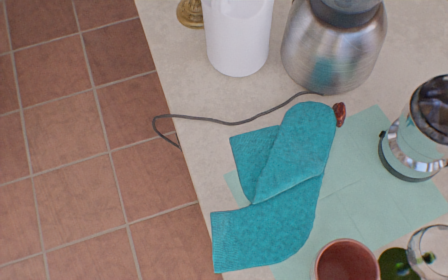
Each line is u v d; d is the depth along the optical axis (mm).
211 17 653
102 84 1864
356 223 676
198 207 1637
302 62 712
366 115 751
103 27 1987
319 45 665
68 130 1778
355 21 631
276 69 792
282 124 735
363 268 599
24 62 1917
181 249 1575
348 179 705
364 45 661
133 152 1732
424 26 825
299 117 740
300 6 674
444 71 784
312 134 726
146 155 1726
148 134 1764
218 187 704
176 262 1557
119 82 1867
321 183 698
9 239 1602
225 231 667
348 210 684
